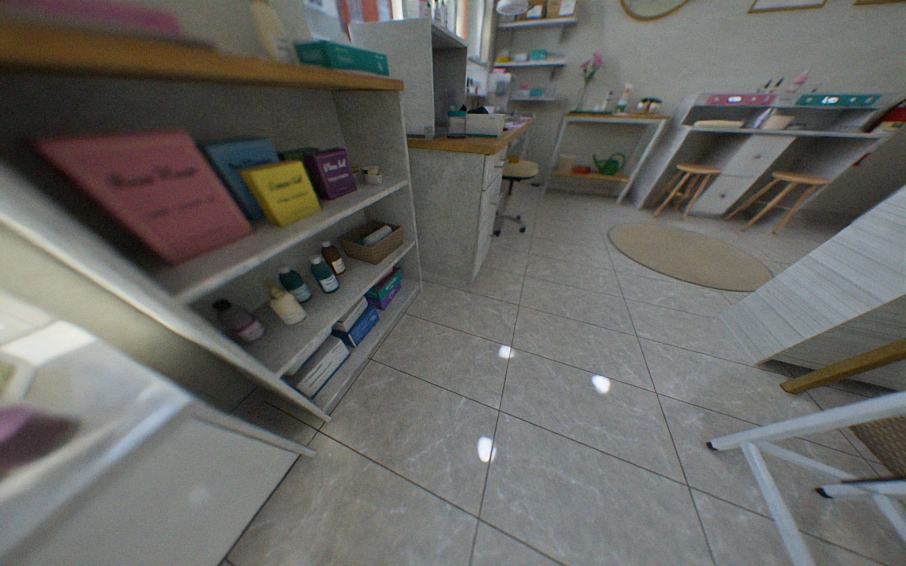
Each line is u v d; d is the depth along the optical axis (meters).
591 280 1.385
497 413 0.785
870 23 1.512
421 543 0.552
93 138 0.284
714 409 0.805
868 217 0.739
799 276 0.873
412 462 0.675
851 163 1.637
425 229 1.106
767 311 0.946
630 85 2.008
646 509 0.604
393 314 1.038
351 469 0.661
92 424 0.315
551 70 2.121
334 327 0.834
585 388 0.858
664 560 0.536
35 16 0.207
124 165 0.310
